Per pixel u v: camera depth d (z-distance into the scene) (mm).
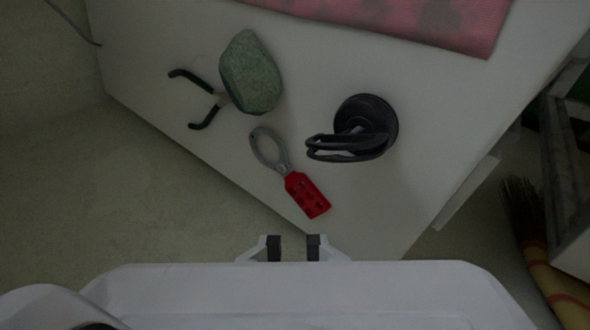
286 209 381
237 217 435
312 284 140
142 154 494
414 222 279
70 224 376
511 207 533
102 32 443
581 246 341
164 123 459
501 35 182
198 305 129
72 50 490
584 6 158
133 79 453
